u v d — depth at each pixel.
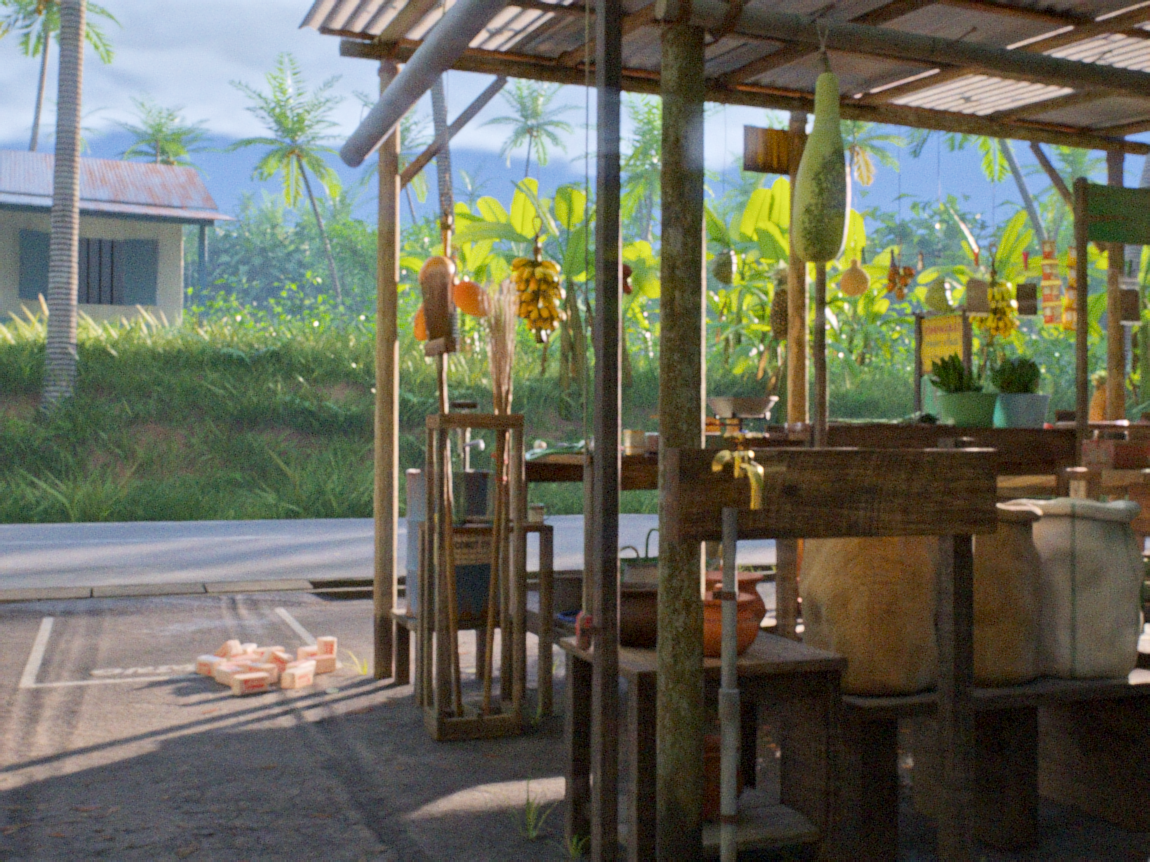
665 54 2.102
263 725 3.607
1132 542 2.697
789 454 2.087
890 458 2.164
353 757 3.245
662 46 2.114
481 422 3.477
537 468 4.496
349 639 5.199
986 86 5.067
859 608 2.436
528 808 2.629
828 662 2.333
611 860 2.087
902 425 4.148
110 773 3.075
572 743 2.502
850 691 2.458
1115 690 2.593
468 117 4.524
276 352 15.005
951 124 5.259
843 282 5.071
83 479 11.840
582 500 13.680
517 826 2.607
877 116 5.119
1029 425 4.400
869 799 2.392
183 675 4.374
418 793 2.914
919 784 2.780
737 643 2.294
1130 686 2.609
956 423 4.342
